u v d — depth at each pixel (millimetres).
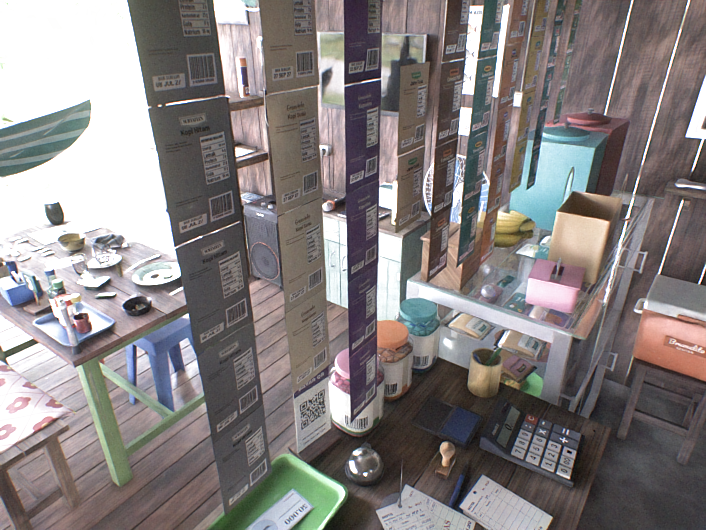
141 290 2149
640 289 2450
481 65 784
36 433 1834
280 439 2360
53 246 2548
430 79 2685
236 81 3567
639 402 2578
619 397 2610
